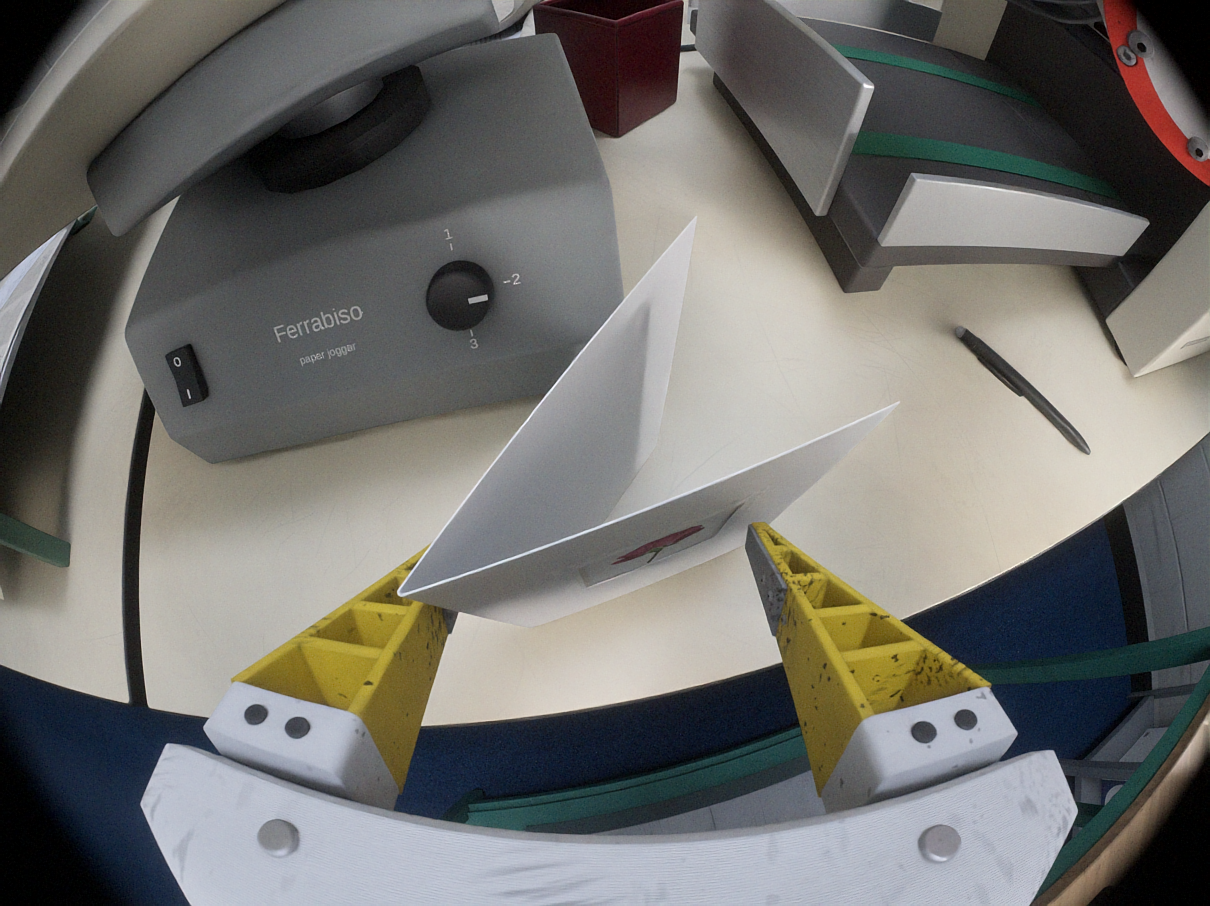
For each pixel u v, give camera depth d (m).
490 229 0.185
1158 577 0.782
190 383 0.186
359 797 0.058
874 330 0.280
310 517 0.241
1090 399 0.261
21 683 0.792
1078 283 0.307
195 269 0.179
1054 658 0.478
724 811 0.659
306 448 0.256
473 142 0.197
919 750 0.055
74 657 0.193
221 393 0.199
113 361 0.291
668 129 0.356
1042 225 0.197
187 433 0.206
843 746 0.068
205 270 0.178
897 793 0.055
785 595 0.107
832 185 0.227
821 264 0.299
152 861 0.645
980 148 0.255
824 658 0.082
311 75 0.111
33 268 0.191
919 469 0.245
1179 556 0.700
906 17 0.319
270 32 0.096
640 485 0.246
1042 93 0.308
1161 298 0.204
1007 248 0.224
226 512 0.241
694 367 0.270
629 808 0.747
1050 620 0.952
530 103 0.209
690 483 0.246
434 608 0.104
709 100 0.376
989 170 0.246
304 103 0.134
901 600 0.219
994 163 0.249
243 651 0.211
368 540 0.236
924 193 0.176
